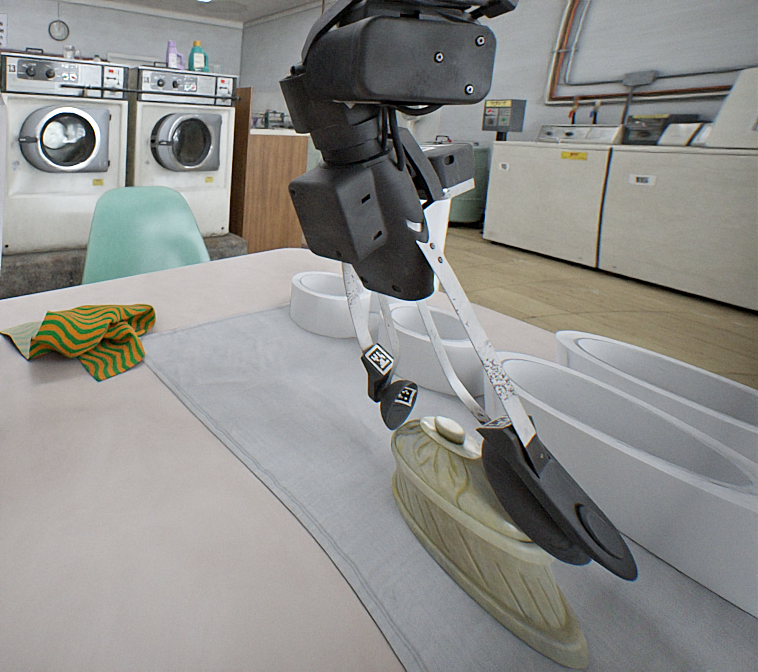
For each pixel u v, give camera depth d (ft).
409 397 1.183
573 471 1.207
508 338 1.909
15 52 7.433
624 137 12.594
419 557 0.987
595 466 1.184
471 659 0.899
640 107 12.962
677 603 1.110
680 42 12.693
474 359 1.468
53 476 1.069
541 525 0.909
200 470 1.098
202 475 1.084
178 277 2.387
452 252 11.862
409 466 1.016
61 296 2.076
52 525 0.967
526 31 14.851
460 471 0.975
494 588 0.954
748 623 1.139
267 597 0.881
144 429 1.226
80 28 25.240
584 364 1.521
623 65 13.206
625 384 1.461
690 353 7.991
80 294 2.109
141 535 0.947
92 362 1.535
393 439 1.085
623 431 1.371
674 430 1.310
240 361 1.589
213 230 9.293
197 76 8.788
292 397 1.396
